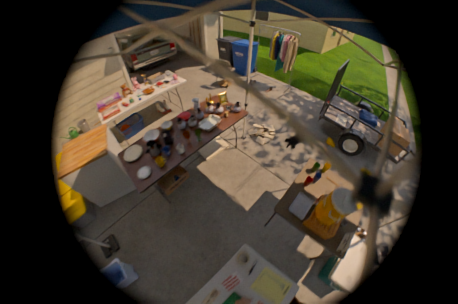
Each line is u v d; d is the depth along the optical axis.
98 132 1.778
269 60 5.881
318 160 2.735
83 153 1.535
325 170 1.688
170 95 4.017
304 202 1.491
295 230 1.951
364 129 2.711
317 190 1.579
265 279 1.031
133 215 1.981
